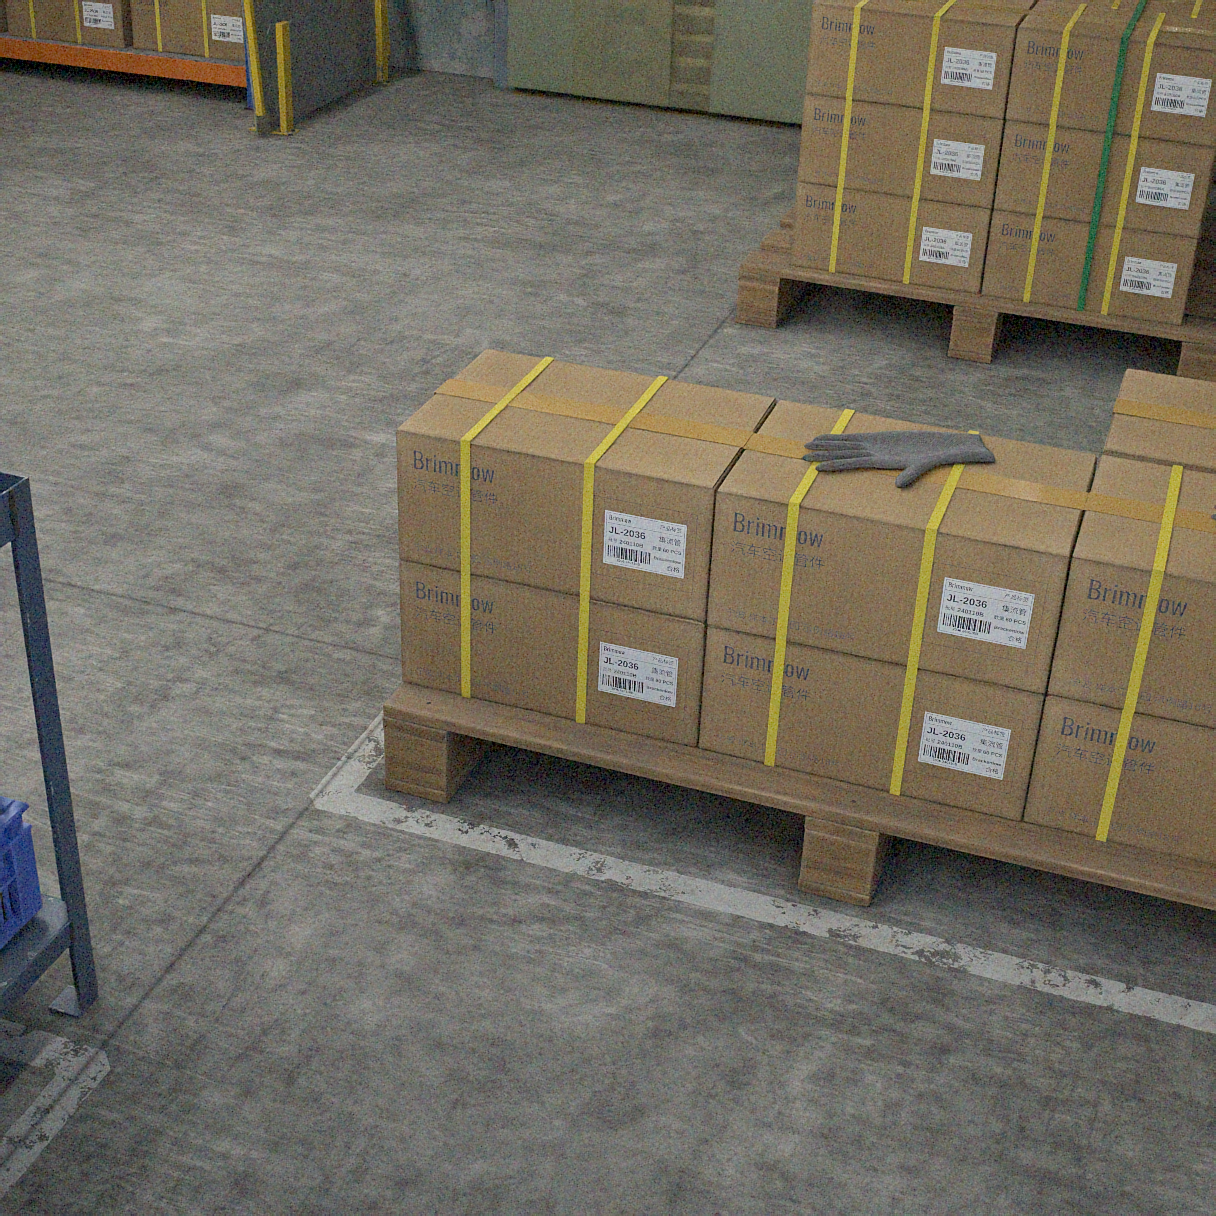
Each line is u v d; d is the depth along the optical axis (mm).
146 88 5405
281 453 3262
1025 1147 1887
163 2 5230
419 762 2353
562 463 2146
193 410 3410
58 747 1855
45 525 2995
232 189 4581
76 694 2562
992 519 2048
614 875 2256
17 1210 1766
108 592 2813
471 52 5626
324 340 3731
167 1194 1792
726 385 3601
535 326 3838
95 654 2656
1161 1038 2035
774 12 5173
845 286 3781
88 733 2480
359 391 3512
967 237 3679
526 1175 1832
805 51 5193
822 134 3684
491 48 5598
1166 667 2003
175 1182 1806
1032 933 2186
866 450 2166
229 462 3223
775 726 2214
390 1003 2042
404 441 2205
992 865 2299
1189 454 2219
